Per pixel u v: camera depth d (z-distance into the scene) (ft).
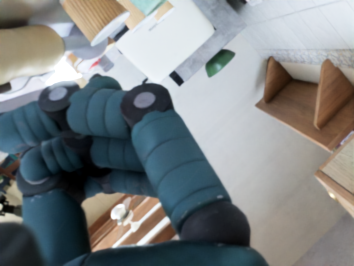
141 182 0.511
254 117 6.574
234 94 6.432
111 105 0.400
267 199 6.840
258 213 6.832
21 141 0.397
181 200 0.323
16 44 0.981
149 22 3.436
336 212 7.248
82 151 0.460
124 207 16.147
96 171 0.517
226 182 6.600
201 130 6.369
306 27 3.608
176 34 3.513
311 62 4.348
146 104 0.395
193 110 6.292
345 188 2.592
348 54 3.274
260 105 5.951
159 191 0.342
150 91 0.410
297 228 7.077
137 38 3.437
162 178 0.343
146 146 0.366
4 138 0.387
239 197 6.698
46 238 0.397
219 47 4.595
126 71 5.938
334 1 2.721
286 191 6.914
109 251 0.291
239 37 6.326
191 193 0.324
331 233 7.120
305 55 4.326
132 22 2.096
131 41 3.434
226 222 0.306
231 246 0.292
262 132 6.647
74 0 1.298
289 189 6.924
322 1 2.882
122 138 0.416
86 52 1.832
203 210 0.313
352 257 6.249
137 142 0.378
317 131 3.865
